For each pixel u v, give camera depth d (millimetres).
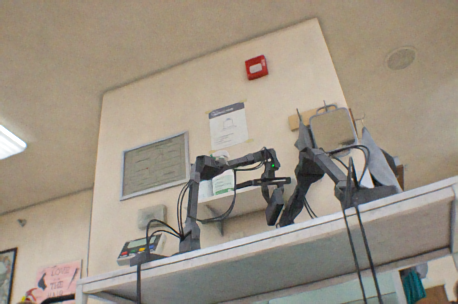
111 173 2454
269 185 1783
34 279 3638
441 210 898
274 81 2347
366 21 2536
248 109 2314
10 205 4087
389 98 3204
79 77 2717
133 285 1135
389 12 2485
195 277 1117
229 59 2568
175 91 2601
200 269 1063
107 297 1167
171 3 2310
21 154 3373
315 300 1370
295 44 2431
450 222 971
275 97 2287
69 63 2604
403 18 2532
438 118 3491
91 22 2358
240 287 1241
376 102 3233
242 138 2229
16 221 4099
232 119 2319
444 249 1136
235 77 2472
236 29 2513
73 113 3013
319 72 2262
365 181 1856
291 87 2281
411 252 1135
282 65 2385
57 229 3833
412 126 3559
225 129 2302
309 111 2137
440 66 2933
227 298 1339
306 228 894
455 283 4078
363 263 1166
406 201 821
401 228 962
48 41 2435
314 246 999
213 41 2577
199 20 2431
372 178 1933
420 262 1152
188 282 1150
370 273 1201
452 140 3819
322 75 2244
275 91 2308
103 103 2807
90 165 3608
